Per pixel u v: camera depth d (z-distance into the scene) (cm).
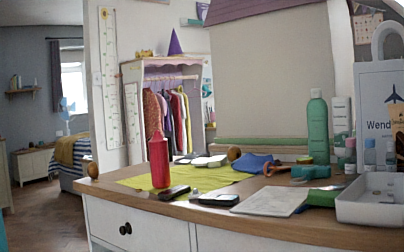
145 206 96.9
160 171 103.6
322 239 61.7
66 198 434.7
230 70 145.4
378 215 56.6
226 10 144.7
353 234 57.3
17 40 548.9
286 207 75.5
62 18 574.0
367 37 407.5
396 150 80.7
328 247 61.0
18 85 538.3
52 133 606.4
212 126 330.2
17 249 266.0
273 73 131.8
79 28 649.4
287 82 128.1
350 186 70.2
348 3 132.8
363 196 73.4
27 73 566.6
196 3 361.9
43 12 511.1
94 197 122.9
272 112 133.8
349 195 69.3
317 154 107.7
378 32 86.0
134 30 301.6
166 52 330.6
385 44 392.7
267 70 133.5
